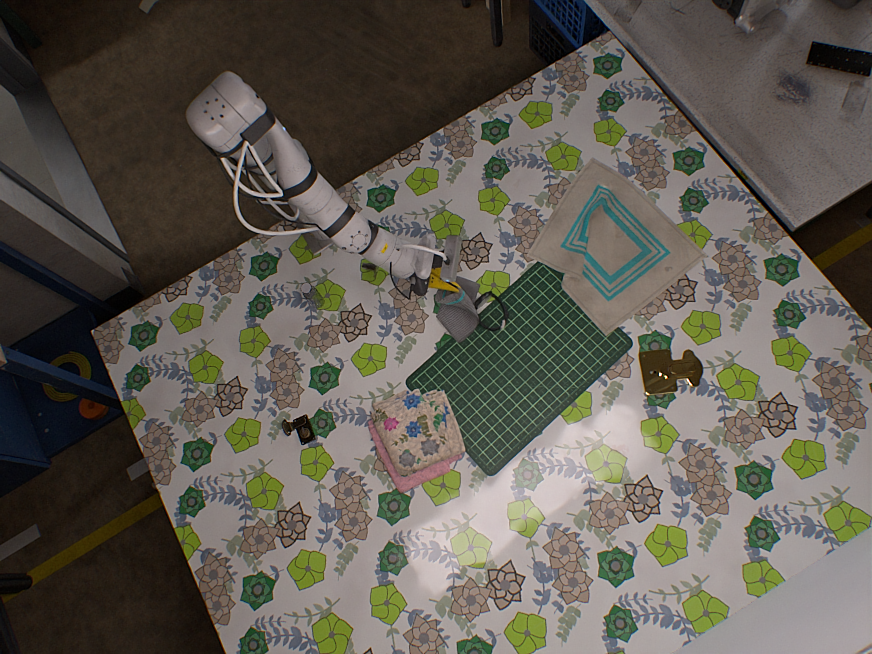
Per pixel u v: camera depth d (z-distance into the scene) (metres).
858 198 2.511
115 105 3.052
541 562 1.476
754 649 1.112
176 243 2.800
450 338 1.655
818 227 2.496
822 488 1.455
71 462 2.566
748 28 1.809
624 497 1.496
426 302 1.691
